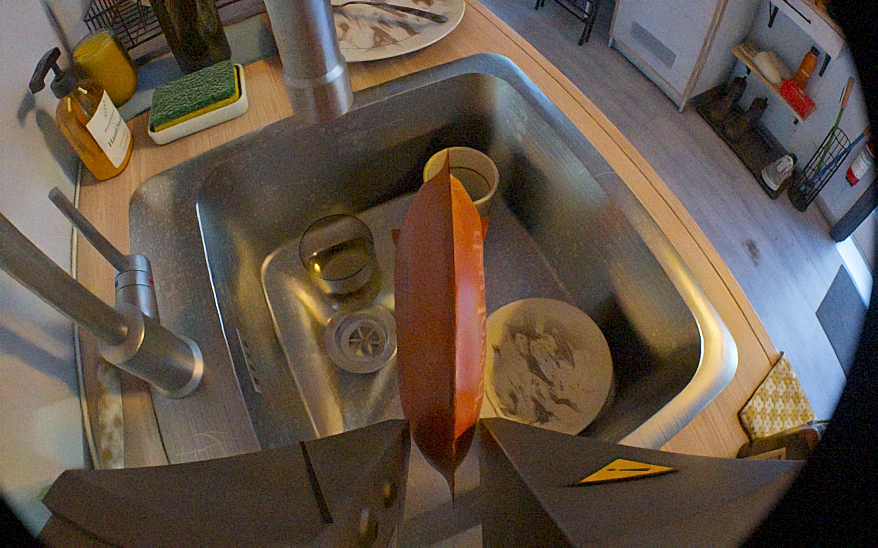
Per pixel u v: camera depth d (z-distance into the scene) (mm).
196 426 281
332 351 484
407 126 506
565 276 494
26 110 344
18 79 331
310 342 493
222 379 303
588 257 435
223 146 442
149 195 414
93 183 438
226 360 313
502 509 54
